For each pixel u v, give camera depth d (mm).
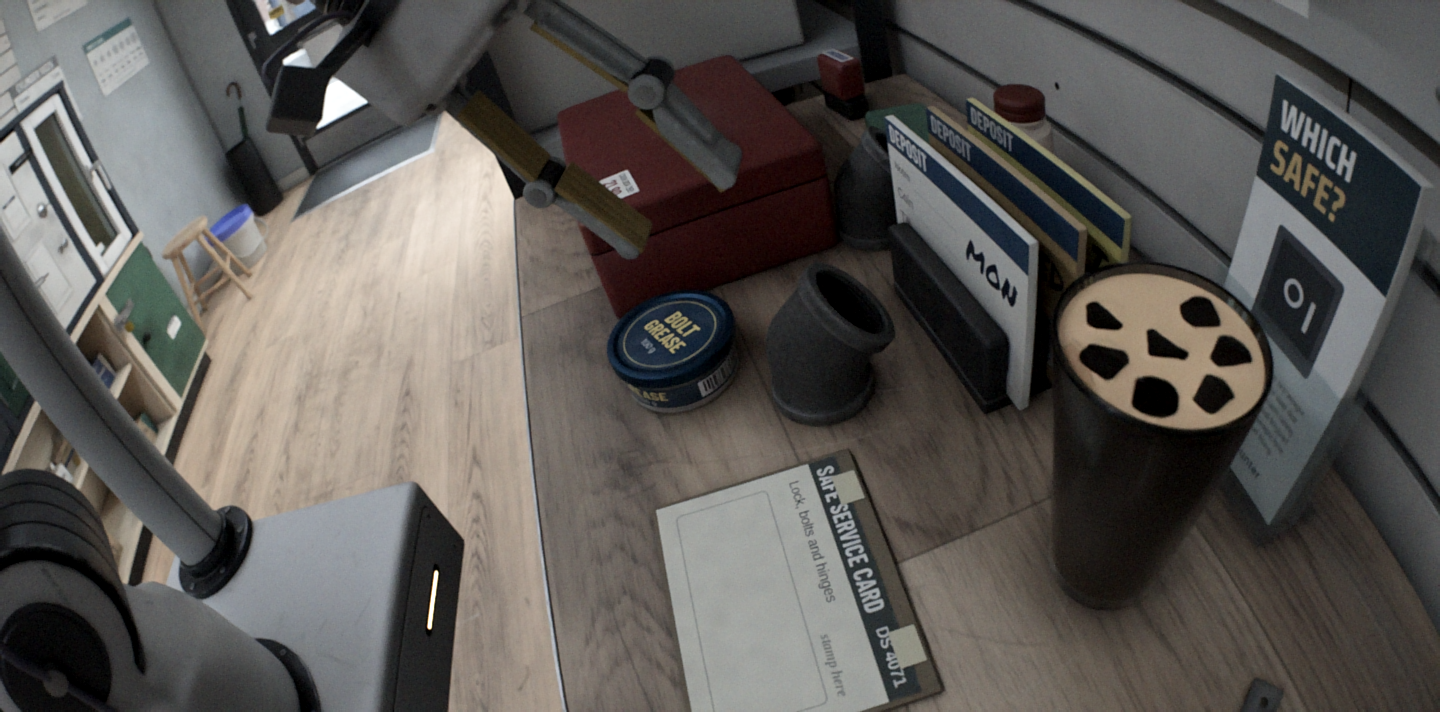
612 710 346
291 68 231
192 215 3149
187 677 285
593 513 435
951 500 381
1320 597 272
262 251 3283
